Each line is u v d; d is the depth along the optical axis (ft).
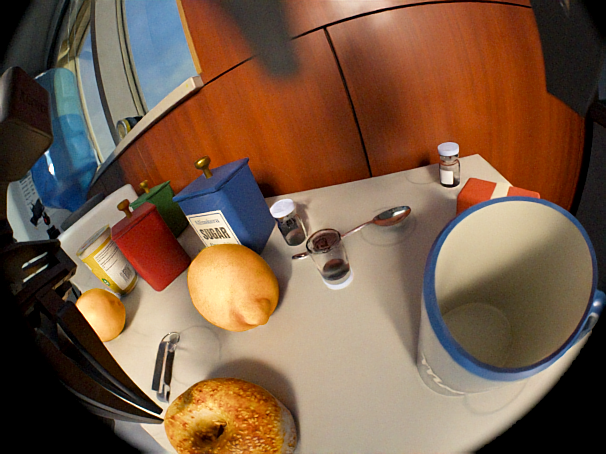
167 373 0.291
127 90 2.188
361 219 0.770
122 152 1.691
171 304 0.592
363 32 0.816
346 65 0.912
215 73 1.077
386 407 0.175
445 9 0.636
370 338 0.347
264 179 1.320
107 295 0.444
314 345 0.373
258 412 0.169
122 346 0.350
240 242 0.706
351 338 0.364
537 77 0.565
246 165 0.817
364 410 0.184
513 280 0.201
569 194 0.688
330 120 1.054
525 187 0.863
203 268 0.422
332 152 1.130
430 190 0.754
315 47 0.902
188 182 1.535
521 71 0.608
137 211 0.738
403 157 1.042
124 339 0.388
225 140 1.263
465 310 0.284
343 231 0.744
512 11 0.456
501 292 0.228
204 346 0.406
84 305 0.312
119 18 1.745
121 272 0.673
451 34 0.690
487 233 0.224
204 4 0.878
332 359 0.325
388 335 0.337
